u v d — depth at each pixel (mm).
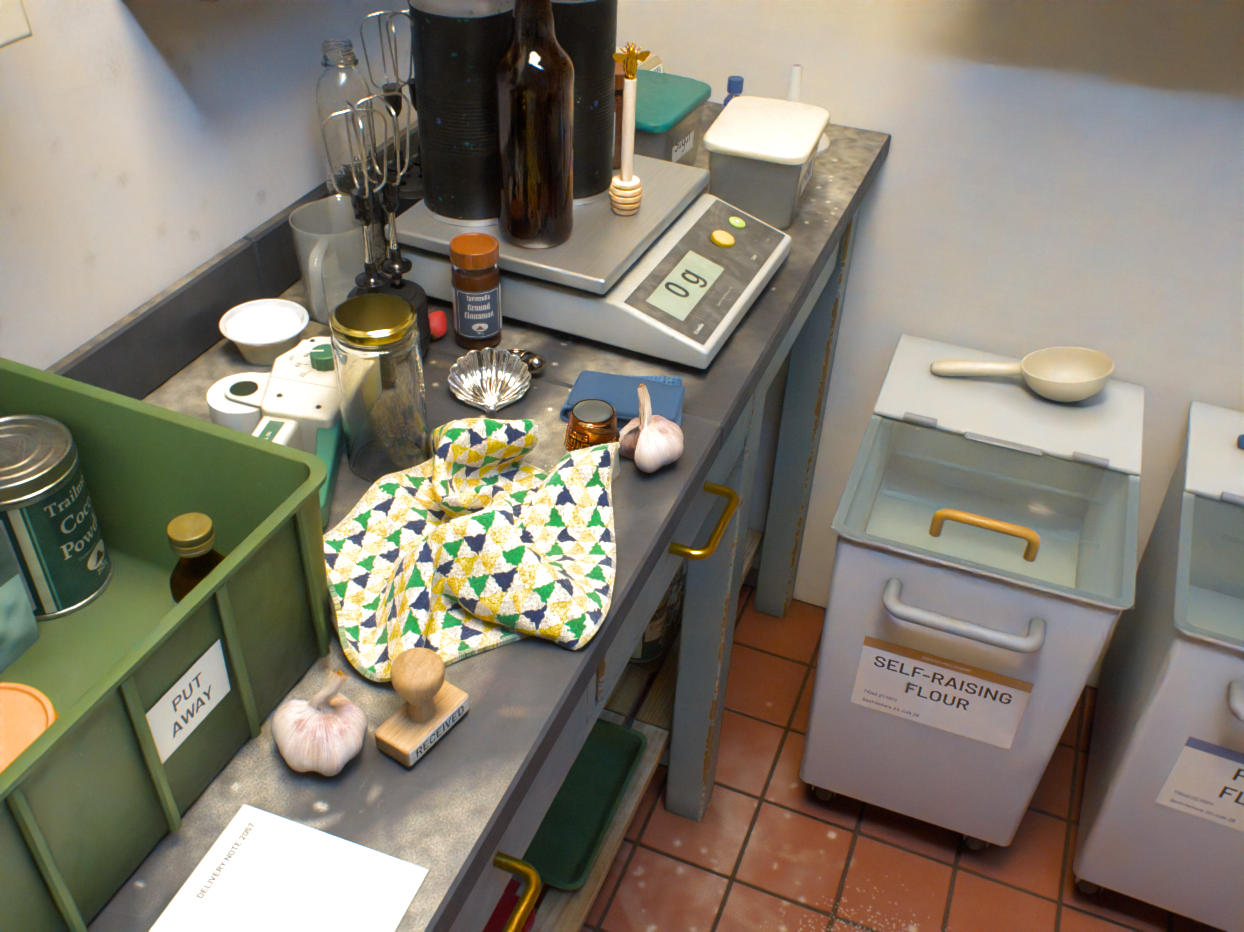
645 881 1676
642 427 962
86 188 929
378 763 732
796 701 1956
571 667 801
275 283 1169
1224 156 1447
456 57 1030
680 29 1616
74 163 911
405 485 925
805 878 1689
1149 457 1717
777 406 1916
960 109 1535
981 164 1566
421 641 777
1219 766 1374
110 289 983
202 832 688
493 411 1025
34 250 897
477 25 1015
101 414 783
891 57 1530
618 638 980
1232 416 1591
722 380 1090
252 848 679
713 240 1198
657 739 1692
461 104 1056
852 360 1813
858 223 1680
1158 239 1534
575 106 1113
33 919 589
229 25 1036
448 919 670
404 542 883
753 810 1778
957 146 1564
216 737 701
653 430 956
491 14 1098
